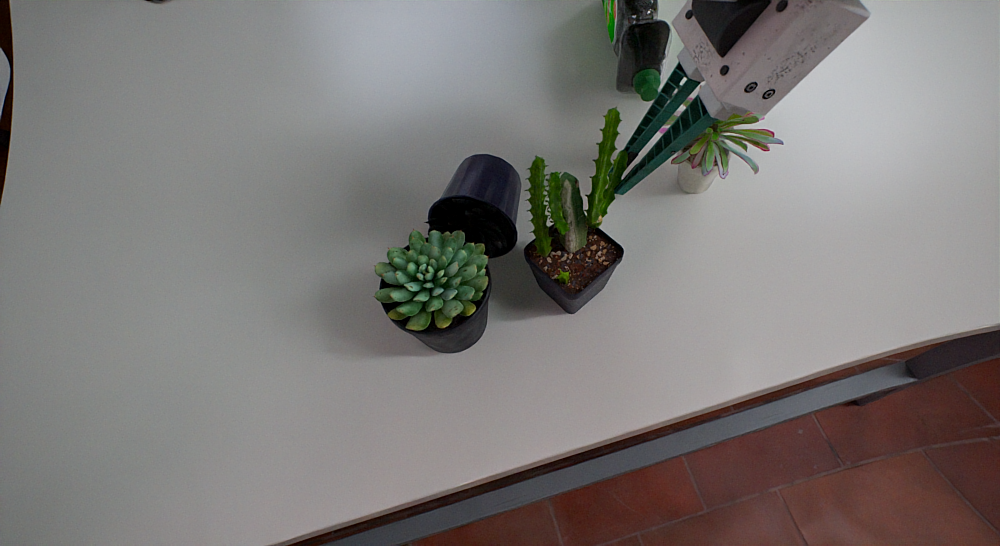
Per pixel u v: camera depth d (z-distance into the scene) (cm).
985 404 114.7
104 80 78.3
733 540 105.6
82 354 57.7
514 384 52.2
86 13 84.8
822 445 112.5
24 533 49.9
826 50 31.7
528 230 60.6
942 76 65.8
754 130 53.3
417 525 91.3
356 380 53.7
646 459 93.3
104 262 63.2
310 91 74.5
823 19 29.6
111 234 65.2
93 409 54.6
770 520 106.7
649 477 112.4
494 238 53.5
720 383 50.6
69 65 79.7
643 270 56.9
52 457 52.7
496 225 52.6
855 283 54.2
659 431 116.6
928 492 107.6
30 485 51.7
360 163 67.4
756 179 61.3
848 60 68.7
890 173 60.2
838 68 68.3
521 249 59.5
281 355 55.7
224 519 48.4
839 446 112.2
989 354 83.6
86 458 52.3
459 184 53.7
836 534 104.9
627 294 55.8
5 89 77.1
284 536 47.3
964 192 58.2
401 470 49.2
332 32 80.3
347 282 59.3
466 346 53.1
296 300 58.7
